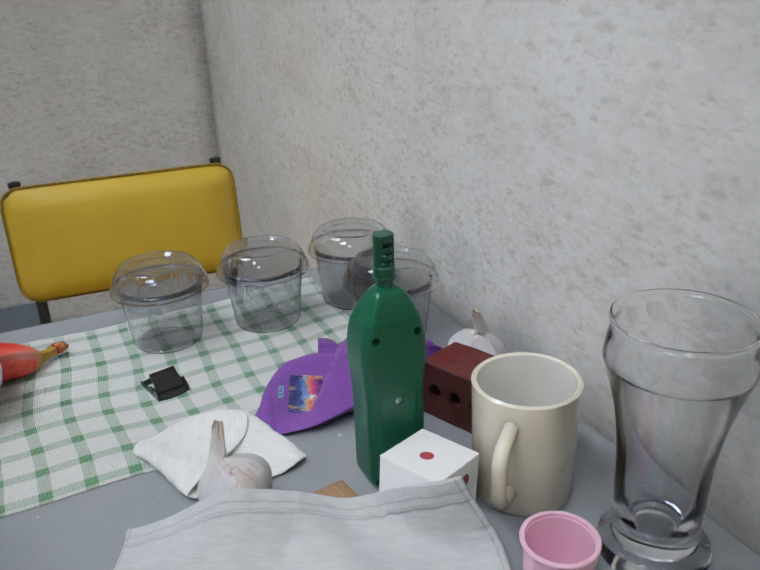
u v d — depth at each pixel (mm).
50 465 619
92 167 1713
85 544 533
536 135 645
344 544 504
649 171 532
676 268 528
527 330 721
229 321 856
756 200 456
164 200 1237
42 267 1203
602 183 580
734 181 468
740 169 462
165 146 1766
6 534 546
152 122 1733
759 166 449
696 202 499
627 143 547
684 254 518
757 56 436
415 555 499
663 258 537
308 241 1305
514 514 542
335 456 617
